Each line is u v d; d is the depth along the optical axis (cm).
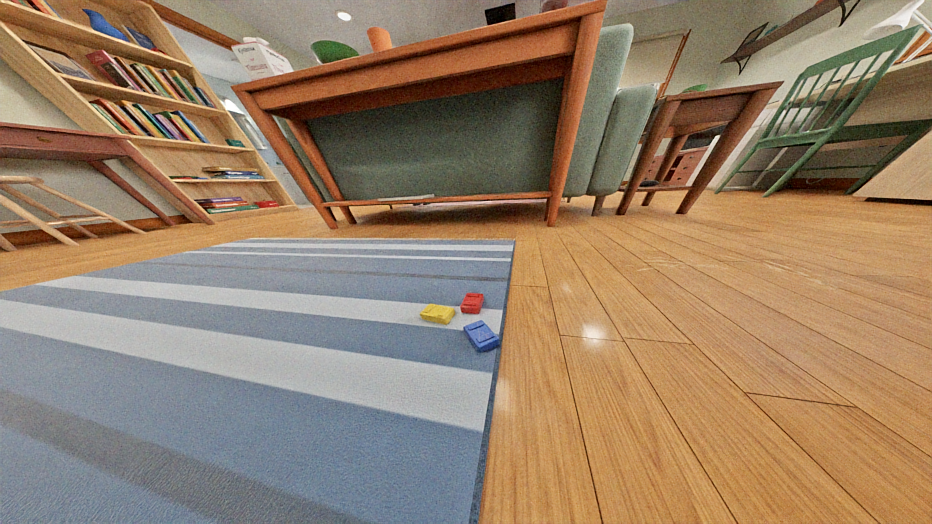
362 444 16.2
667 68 246.5
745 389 18.9
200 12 179.5
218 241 97.5
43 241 126.4
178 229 146.4
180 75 165.1
